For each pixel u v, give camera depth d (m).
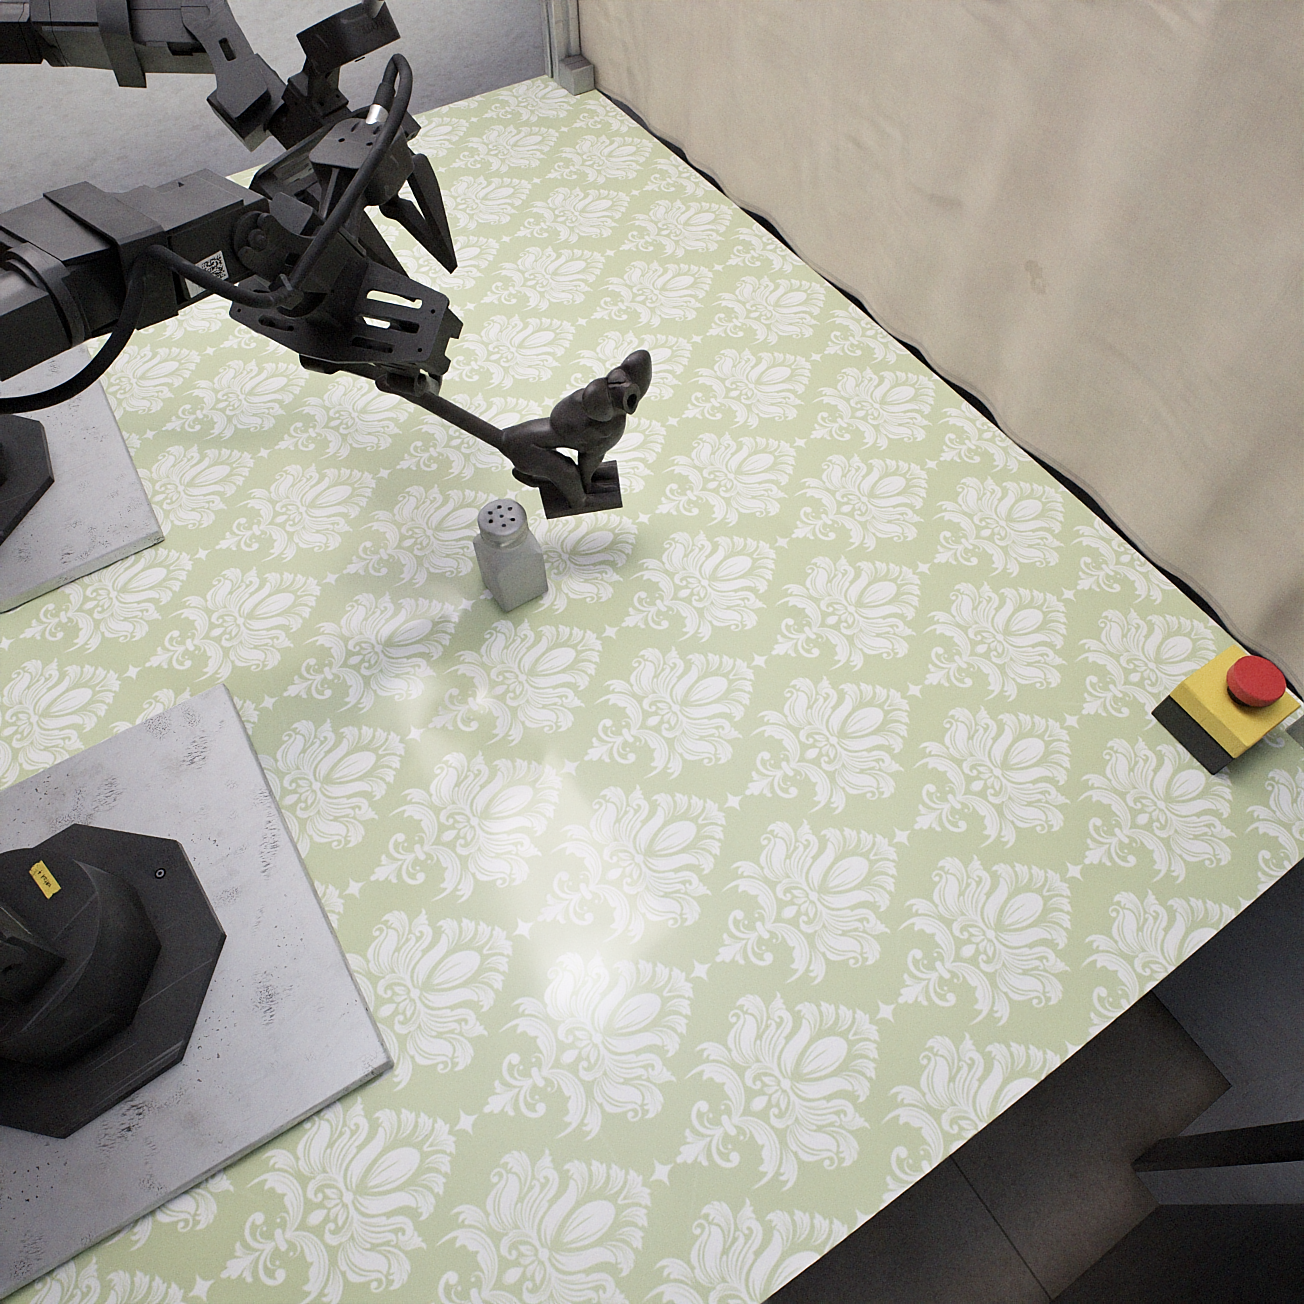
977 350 0.895
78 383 0.405
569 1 1.189
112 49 0.544
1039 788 0.701
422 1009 0.616
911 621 0.784
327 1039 0.591
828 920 0.648
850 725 0.731
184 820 0.673
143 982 0.596
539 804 0.696
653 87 1.152
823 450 0.890
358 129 0.523
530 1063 0.598
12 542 0.815
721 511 0.849
